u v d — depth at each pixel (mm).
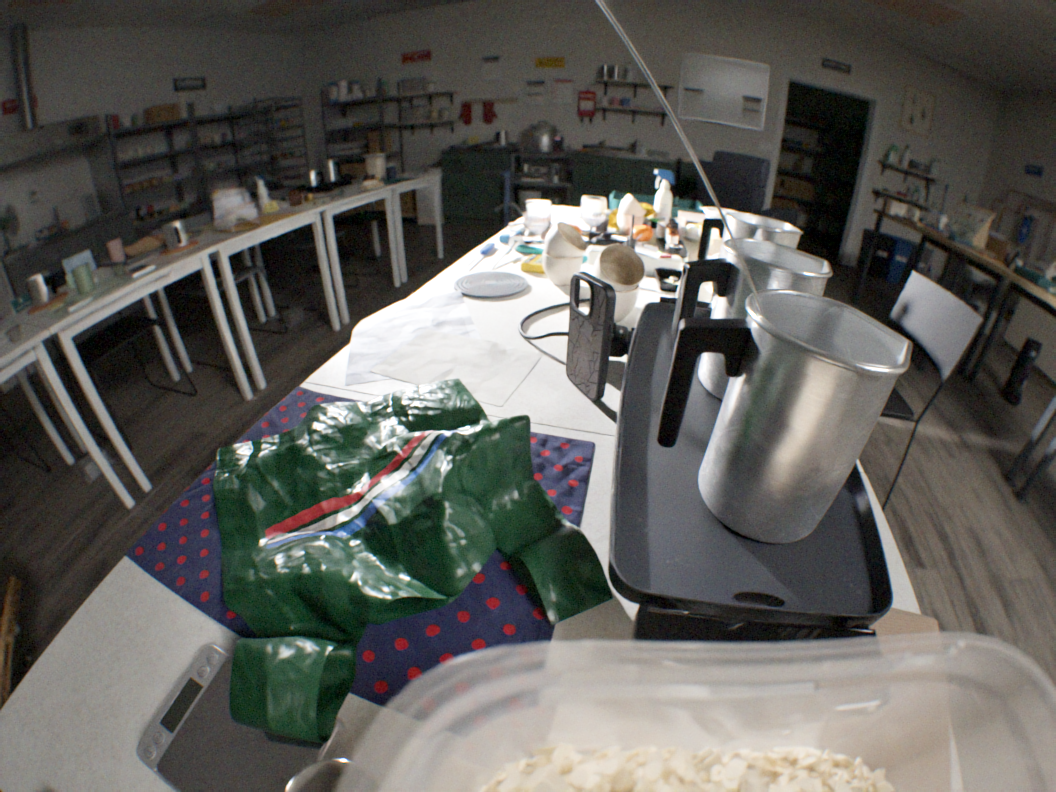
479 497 364
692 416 423
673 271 954
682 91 3804
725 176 2966
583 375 535
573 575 309
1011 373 1845
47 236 2074
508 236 1162
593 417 506
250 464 395
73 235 2088
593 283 463
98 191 2472
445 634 280
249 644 207
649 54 3674
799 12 2814
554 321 732
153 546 307
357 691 237
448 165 4341
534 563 313
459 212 4626
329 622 261
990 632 751
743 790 100
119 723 170
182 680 203
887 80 2992
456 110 4502
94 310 967
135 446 1445
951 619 831
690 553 285
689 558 281
